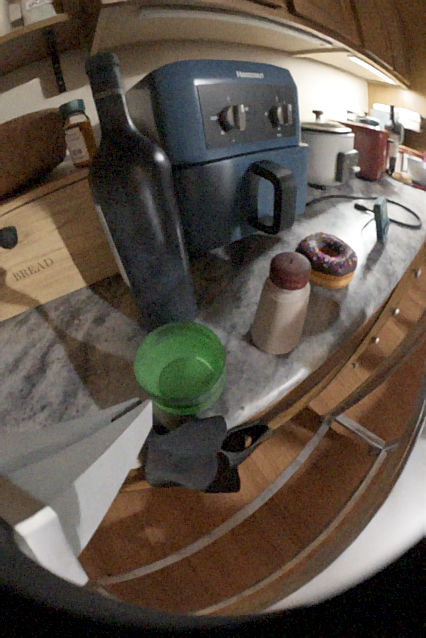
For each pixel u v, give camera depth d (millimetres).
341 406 583
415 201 419
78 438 58
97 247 353
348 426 581
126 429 68
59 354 274
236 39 464
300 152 321
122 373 242
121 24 286
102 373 245
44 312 348
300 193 369
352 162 469
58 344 289
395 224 356
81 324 315
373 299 239
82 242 338
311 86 671
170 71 209
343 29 263
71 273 357
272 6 230
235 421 183
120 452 59
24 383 237
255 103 250
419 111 520
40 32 225
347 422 596
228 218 334
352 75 691
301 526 353
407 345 316
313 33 321
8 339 306
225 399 198
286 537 330
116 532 456
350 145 451
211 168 280
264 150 304
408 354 315
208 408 194
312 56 560
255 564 246
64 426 61
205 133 252
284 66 591
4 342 301
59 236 318
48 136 269
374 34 280
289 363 212
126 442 66
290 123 258
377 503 61
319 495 451
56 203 291
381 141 454
